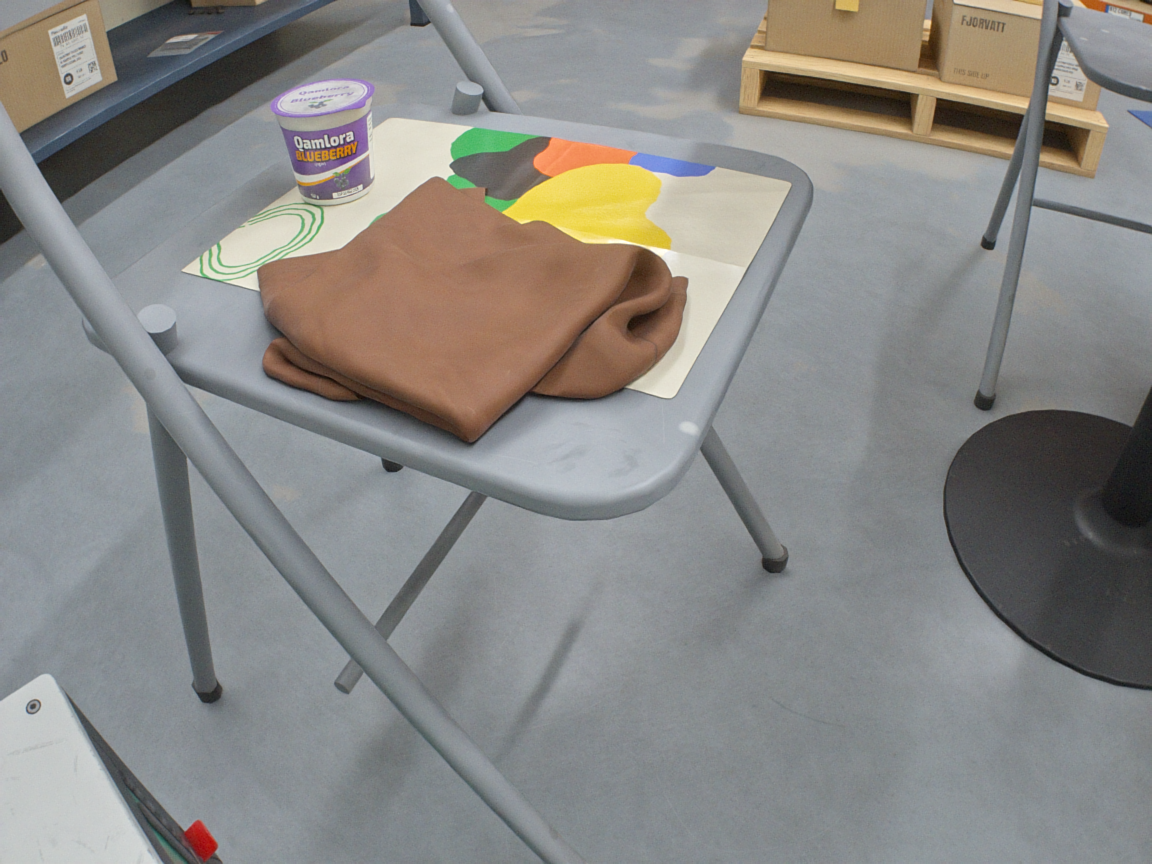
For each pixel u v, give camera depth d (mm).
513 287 440
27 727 432
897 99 1908
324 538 942
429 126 651
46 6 439
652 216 528
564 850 562
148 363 412
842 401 1087
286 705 781
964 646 799
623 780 718
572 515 359
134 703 777
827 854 652
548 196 551
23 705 443
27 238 1546
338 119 513
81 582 893
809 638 821
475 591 883
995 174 1604
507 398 380
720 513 952
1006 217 1464
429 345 403
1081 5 1645
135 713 768
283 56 2292
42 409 1130
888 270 1324
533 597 875
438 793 713
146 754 734
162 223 1539
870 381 1116
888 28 1666
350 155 535
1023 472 956
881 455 1010
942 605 839
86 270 392
